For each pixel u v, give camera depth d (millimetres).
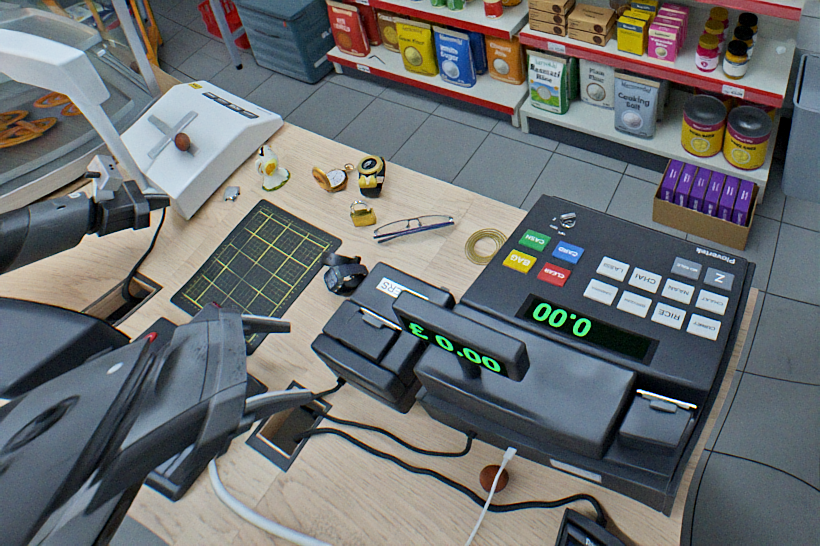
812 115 1929
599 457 612
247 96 2696
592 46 2171
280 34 2642
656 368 666
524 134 2475
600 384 648
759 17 2173
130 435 439
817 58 2140
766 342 1704
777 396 1533
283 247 1002
